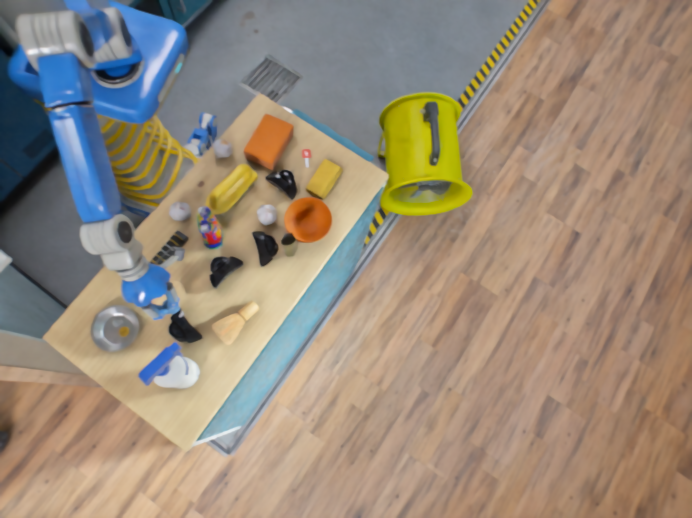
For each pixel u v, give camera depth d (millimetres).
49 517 1752
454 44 2526
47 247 2071
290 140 1278
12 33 1608
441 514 1822
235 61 2422
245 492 1812
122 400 1053
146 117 1208
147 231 1178
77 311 1108
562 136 2382
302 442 1879
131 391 1060
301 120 1299
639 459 1920
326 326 2025
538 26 2598
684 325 2107
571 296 2123
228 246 1177
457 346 2028
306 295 1207
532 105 2430
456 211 2224
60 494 1775
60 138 809
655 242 2227
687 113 2467
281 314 1130
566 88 2476
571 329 2076
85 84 819
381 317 2050
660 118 2450
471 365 2006
